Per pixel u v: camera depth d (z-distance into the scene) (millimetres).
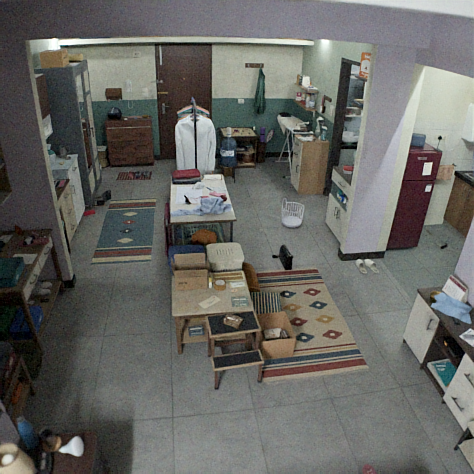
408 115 3818
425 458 2491
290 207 5802
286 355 3290
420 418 2773
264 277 4282
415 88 3682
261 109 7102
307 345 3425
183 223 3780
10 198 3411
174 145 7305
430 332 3011
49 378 2983
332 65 5537
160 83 6696
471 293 2999
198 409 2827
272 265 4492
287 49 6731
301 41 6185
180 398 2905
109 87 6585
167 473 2385
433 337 3001
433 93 4498
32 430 1922
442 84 4455
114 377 3041
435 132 4768
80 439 1978
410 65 3557
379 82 3603
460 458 2480
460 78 4446
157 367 3157
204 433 2655
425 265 4578
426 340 3067
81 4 2740
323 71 5904
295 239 5009
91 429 2625
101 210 5536
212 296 3245
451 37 2990
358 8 3061
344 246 4526
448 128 4766
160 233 5029
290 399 2930
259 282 4202
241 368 3186
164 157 7391
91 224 5176
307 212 5680
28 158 3262
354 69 6009
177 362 3214
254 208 5732
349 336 3531
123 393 2914
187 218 3835
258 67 6805
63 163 4722
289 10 3000
